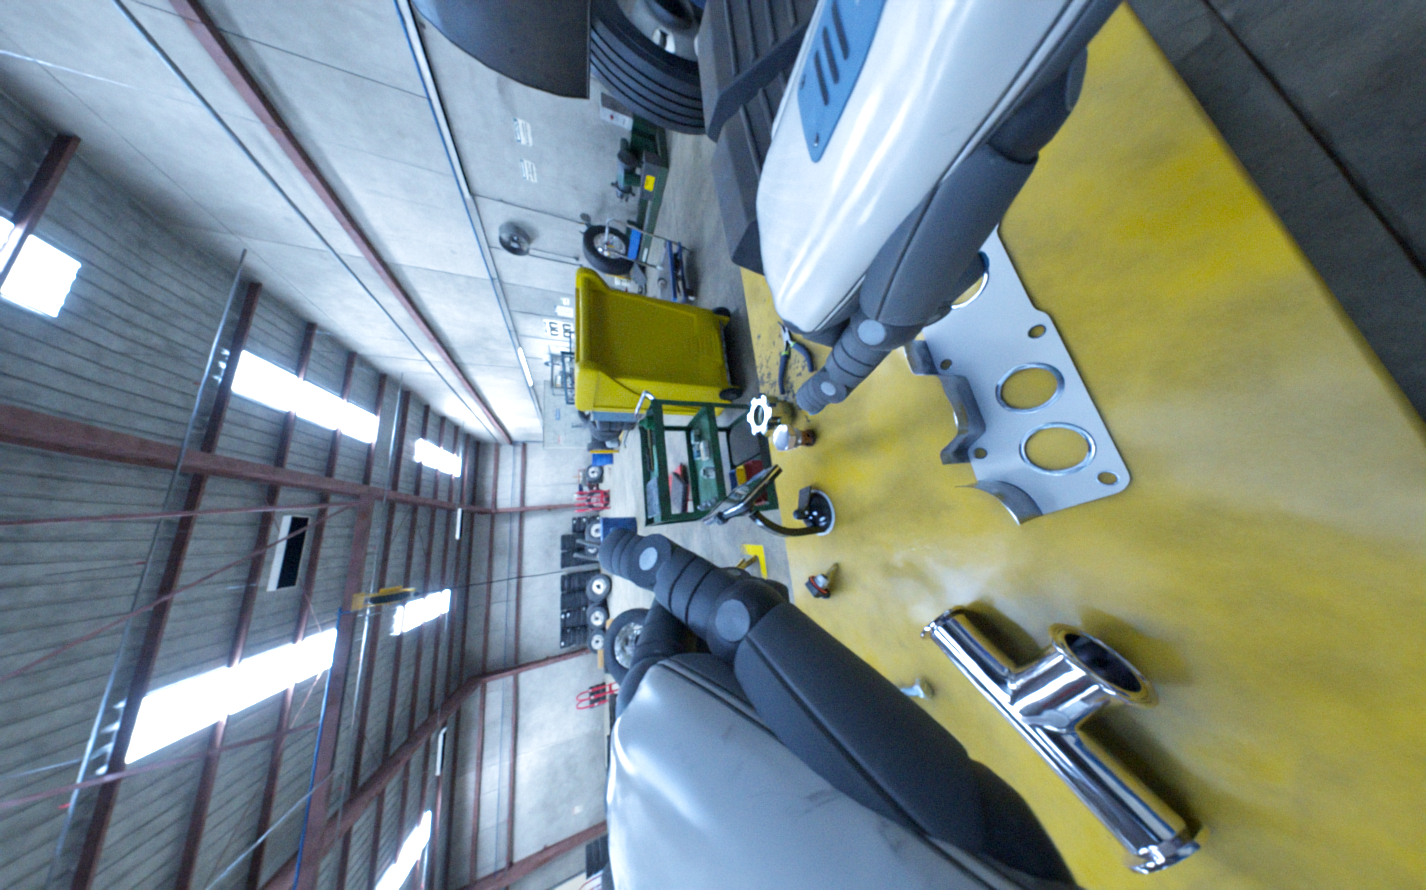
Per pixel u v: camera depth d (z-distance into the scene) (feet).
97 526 16.100
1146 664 0.653
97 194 16.133
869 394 1.269
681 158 13.204
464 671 55.021
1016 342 0.836
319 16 12.445
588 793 57.130
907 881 0.167
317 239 20.925
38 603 14.431
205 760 20.024
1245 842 0.557
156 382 18.381
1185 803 0.612
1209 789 0.588
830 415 1.466
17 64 12.770
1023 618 0.833
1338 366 0.485
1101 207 0.703
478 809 51.288
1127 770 0.633
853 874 0.173
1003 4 0.190
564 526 67.143
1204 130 0.587
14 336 13.770
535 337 33.284
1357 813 0.476
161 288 18.784
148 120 14.713
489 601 58.495
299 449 26.852
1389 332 1.708
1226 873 0.573
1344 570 0.483
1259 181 2.029
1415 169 1.652
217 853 20.617
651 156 14.786
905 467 1.131
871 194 0.299
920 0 0.205
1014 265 0.844
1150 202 0.643
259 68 13.561
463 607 56.229
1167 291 0.626
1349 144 1.792
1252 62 2.052
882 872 0.171
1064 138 0.756
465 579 57.241
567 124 16.533
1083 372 0.731
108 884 16.172
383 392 36.303
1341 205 1.812
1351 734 0.479
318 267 22.894
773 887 0.182
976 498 0.930
